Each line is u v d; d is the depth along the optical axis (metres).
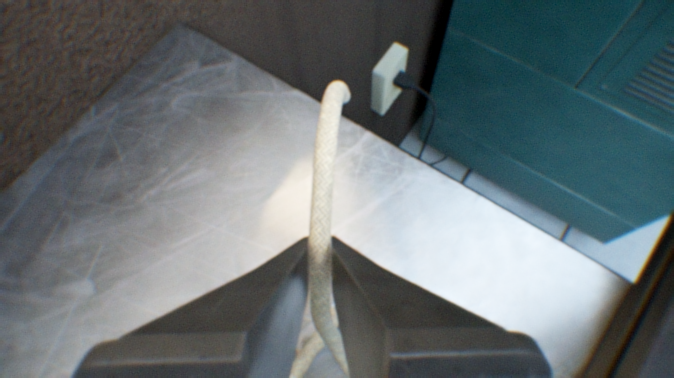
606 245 1.134
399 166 0.242
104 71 0.268
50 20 0.223
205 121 0.258
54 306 0.220
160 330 0.076
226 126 0.257
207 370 0.071
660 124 0.695
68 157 0.253
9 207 0.242
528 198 1.118
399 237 0.227
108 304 0.220
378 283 0.100
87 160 0.252
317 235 0.138
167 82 0.270
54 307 0.220
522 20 0.691
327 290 0.147
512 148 0.984
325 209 0.137
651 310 0.181
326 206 0.137
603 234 1.047
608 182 0.883
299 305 0.126
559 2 0.629
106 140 0.256
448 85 0.938
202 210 0.237
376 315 0.082
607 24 0.613
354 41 0.574
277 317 0.099
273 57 0.425
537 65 0.747
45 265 0.229
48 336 0.215
